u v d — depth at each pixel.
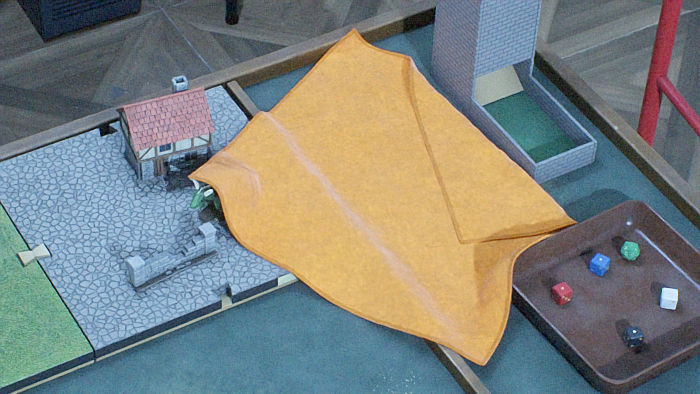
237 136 2.086
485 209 2.041
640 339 1.897
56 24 3.384
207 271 1.940
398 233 2.014
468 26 2.079
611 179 2.088
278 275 1.939
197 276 1.935
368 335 1.910
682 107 2.362
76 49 3.398
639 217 2.022
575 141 2.120
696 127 2.338
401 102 2.168
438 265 1.981
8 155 2.056
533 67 2.224
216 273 1.938
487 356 1.875
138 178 2.037
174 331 1.906
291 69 2.204
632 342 1.897
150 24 3.456
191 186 2.031
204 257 1.952
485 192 2.060
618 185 2.082
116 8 3.429
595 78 3.385
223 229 1.985
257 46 3.420
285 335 1.906
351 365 1.880
